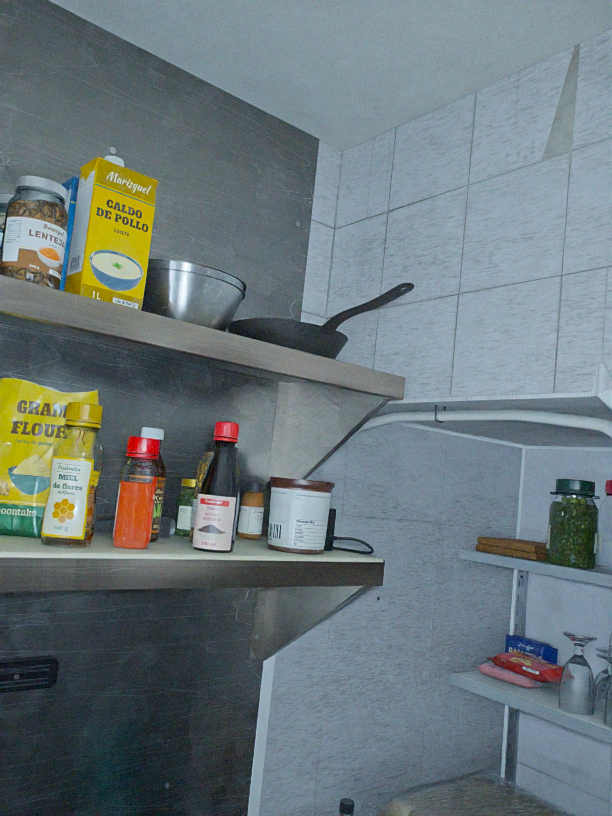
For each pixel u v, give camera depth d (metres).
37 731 1.138
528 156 1.181
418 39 1.167
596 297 1.048
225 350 1.018
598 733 1.465
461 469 1.815
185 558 0.970
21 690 1.104
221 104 1.374
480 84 1.274
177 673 1.295
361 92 1.337
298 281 1.487
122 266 0.951
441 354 1.265
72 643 1.175
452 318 1.257
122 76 1.247
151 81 1.282
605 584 1.496
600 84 1.096
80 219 0.946
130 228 0.960
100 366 1.212
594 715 1.536
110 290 0.940
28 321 1.087
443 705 1.755
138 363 1.256
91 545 0.967
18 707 1.120
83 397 1.020
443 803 1.432
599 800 1.693
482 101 1.277
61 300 0.870
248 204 1.410
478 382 1.192
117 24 1.211
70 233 1.000
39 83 1.156
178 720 1.295
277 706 1.438
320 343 1.204
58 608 1.161
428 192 1.349
